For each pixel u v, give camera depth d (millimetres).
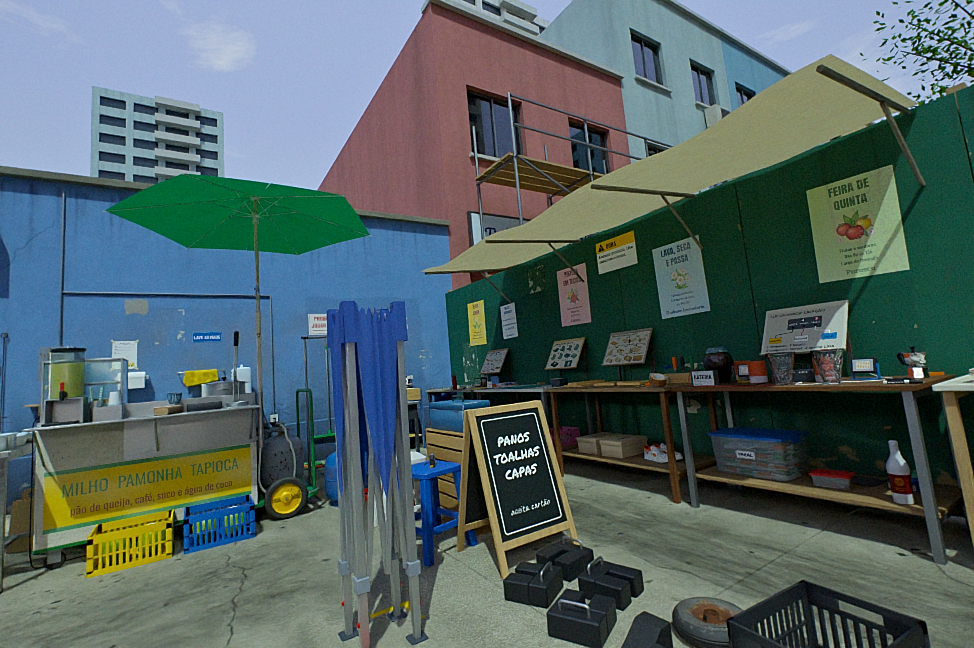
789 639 1376
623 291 4085
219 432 3212
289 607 1998
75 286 4660
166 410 2866
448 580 2130
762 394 3091
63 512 2726
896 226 2495
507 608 1840
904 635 1146
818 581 1849
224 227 3794
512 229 3650
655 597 1830
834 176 2735
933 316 2373
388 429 1713
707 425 3424
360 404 1779
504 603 1881
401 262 6674
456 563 2311
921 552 2021
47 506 2693
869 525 2357
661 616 1694
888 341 2527
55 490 2721
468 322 6401
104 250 4829
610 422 4224
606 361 4006
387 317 1776
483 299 6064
